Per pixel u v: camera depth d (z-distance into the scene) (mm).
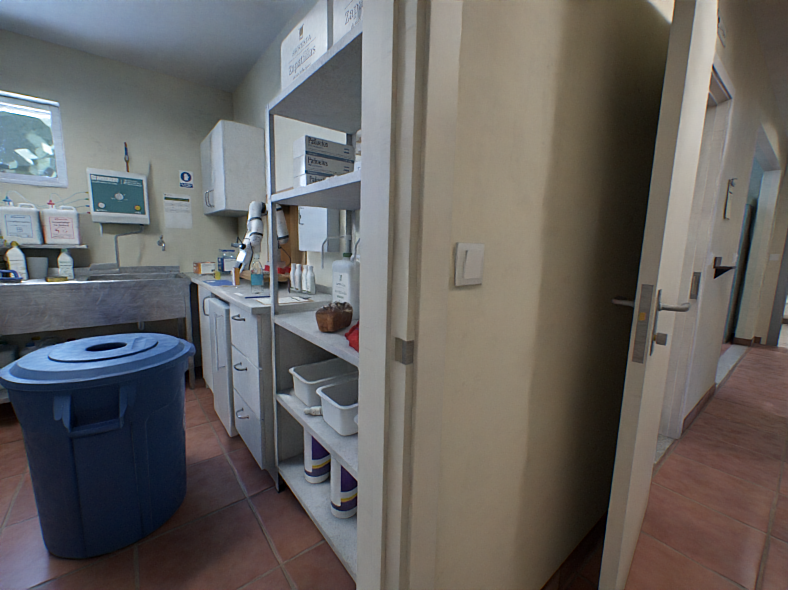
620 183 1088
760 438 2209
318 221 1840
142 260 2890
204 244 3163
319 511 1338
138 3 1992
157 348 1405
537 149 767
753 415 2521
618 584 1022
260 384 1561
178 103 2906
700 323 2192
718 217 2116
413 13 522
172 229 2994
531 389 894
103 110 2621
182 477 1519
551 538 1107
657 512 1560
